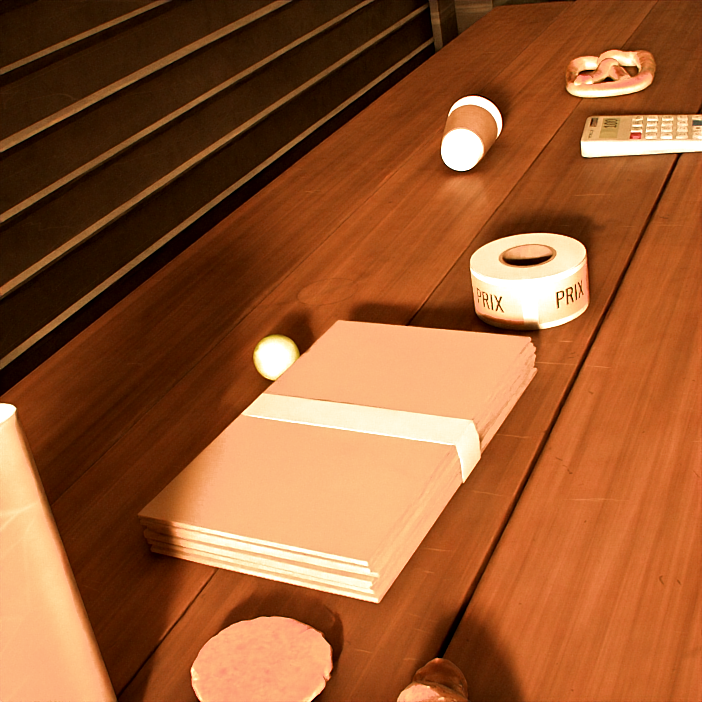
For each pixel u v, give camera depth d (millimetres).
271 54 1569
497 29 1913
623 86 1435
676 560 621
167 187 1349
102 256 1254
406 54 2012
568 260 898
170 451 819
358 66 1838
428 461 699
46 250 1166
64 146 1183
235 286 1078
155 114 1329
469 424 729
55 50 1141
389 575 646
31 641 490
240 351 949
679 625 575
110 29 1223
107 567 703
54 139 1168
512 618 602
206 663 583
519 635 589
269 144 1583
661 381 795
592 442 741
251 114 1532
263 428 768
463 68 1703
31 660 491
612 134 1249
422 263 1054
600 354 845
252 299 1044
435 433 725
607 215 1088
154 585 678
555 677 558
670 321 873
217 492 706
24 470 479
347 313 982
